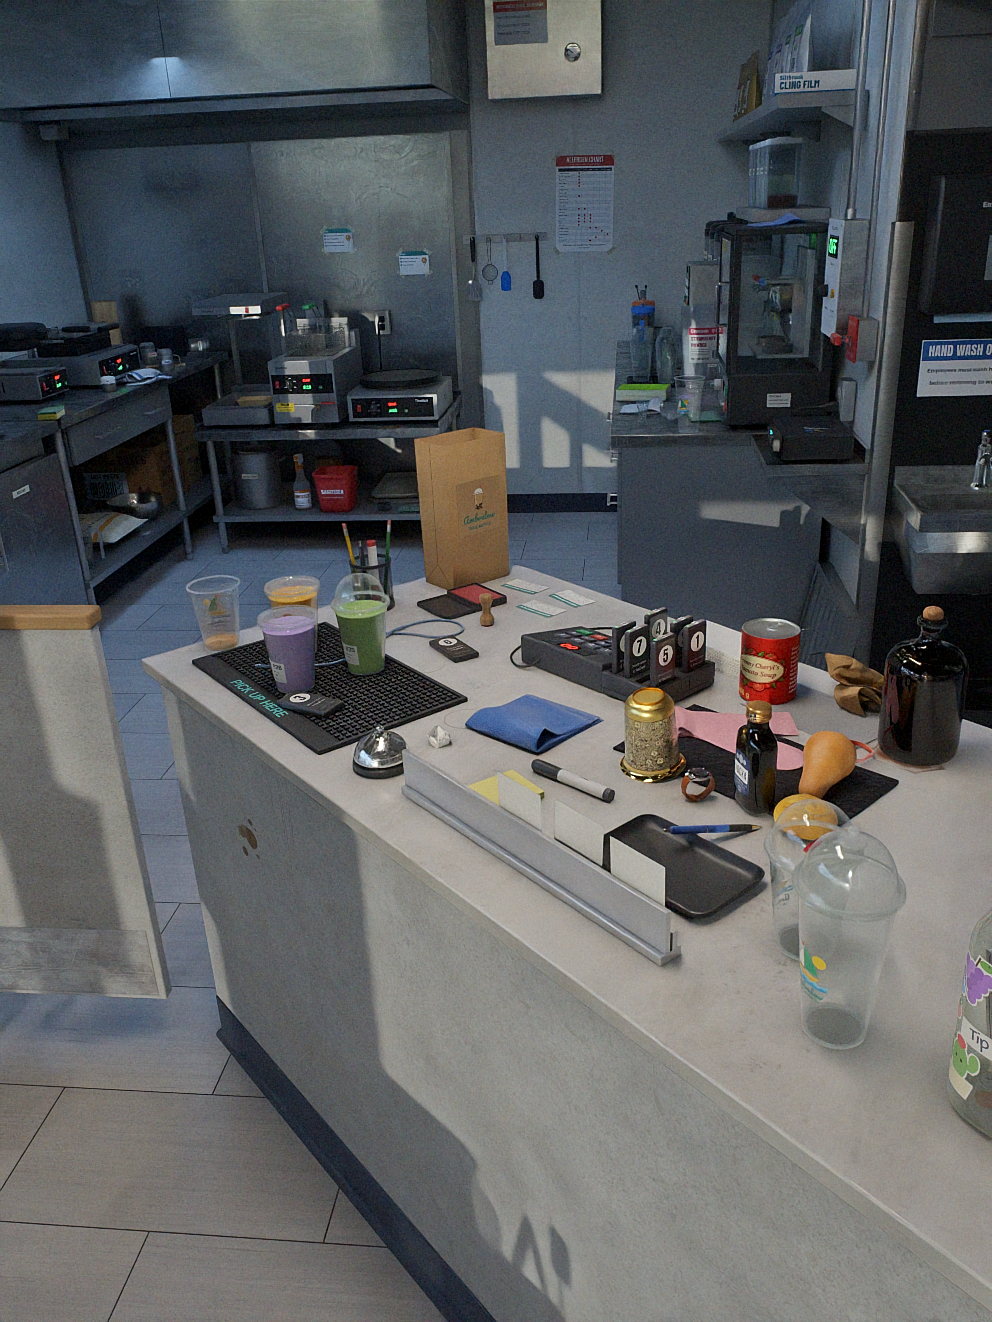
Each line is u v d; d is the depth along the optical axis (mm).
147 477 5259
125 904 2101
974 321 2629
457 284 5462
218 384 5694
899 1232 840
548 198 5262
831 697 1679
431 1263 1697
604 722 1636
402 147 5238
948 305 2602
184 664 1910
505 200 5286
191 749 1924
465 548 2186
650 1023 1043
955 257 2540
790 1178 957
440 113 5152
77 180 5457
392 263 5457
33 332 4309
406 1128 1630
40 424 3923
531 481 5830
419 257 5430
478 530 2194
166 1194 1911
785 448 2916
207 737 1840
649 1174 1136
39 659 1903
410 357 5633
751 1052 1003
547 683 1775
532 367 5590
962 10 2429
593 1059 1159
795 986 1083
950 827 1335
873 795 1404
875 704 1640
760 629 1666
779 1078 973
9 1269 1788
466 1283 1616
